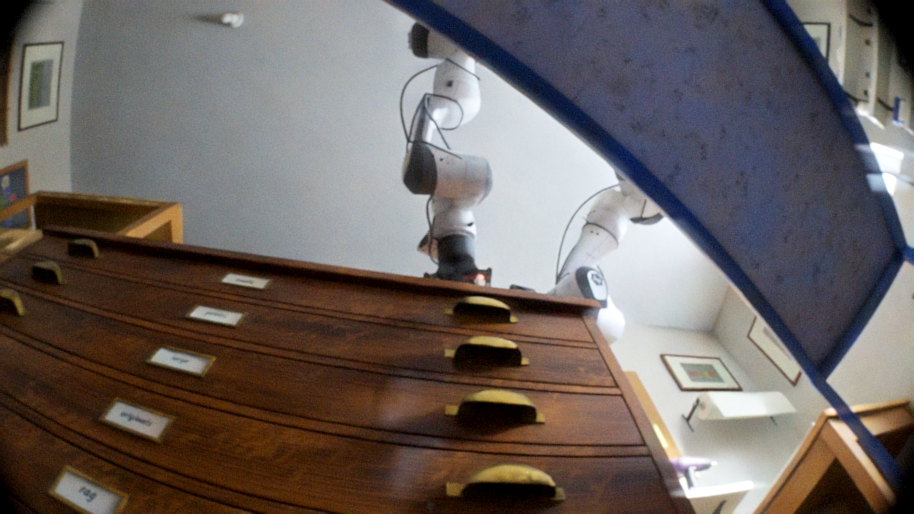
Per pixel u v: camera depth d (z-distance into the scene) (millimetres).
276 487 321
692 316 2500
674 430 1621
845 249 562
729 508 1066
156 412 354
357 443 390
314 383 457
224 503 291
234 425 373
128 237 668
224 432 361
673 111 487
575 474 388
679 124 493
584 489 370
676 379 1952
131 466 287
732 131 494
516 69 448
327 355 508
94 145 1993
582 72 472
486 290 707
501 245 2306
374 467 366
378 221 2246
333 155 2109
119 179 2090
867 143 461
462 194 896
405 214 2234
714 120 489
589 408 487
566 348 607
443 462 386
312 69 1939
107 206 1336
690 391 1891
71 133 1944
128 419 333
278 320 556
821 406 1465
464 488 360
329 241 2281
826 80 433
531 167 2152
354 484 344
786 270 575
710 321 2520
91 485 249
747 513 1172
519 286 869
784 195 527
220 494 297
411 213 2233
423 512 329
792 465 933
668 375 2014
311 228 2251
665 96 480
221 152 2075
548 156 2130
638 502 356
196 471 310
